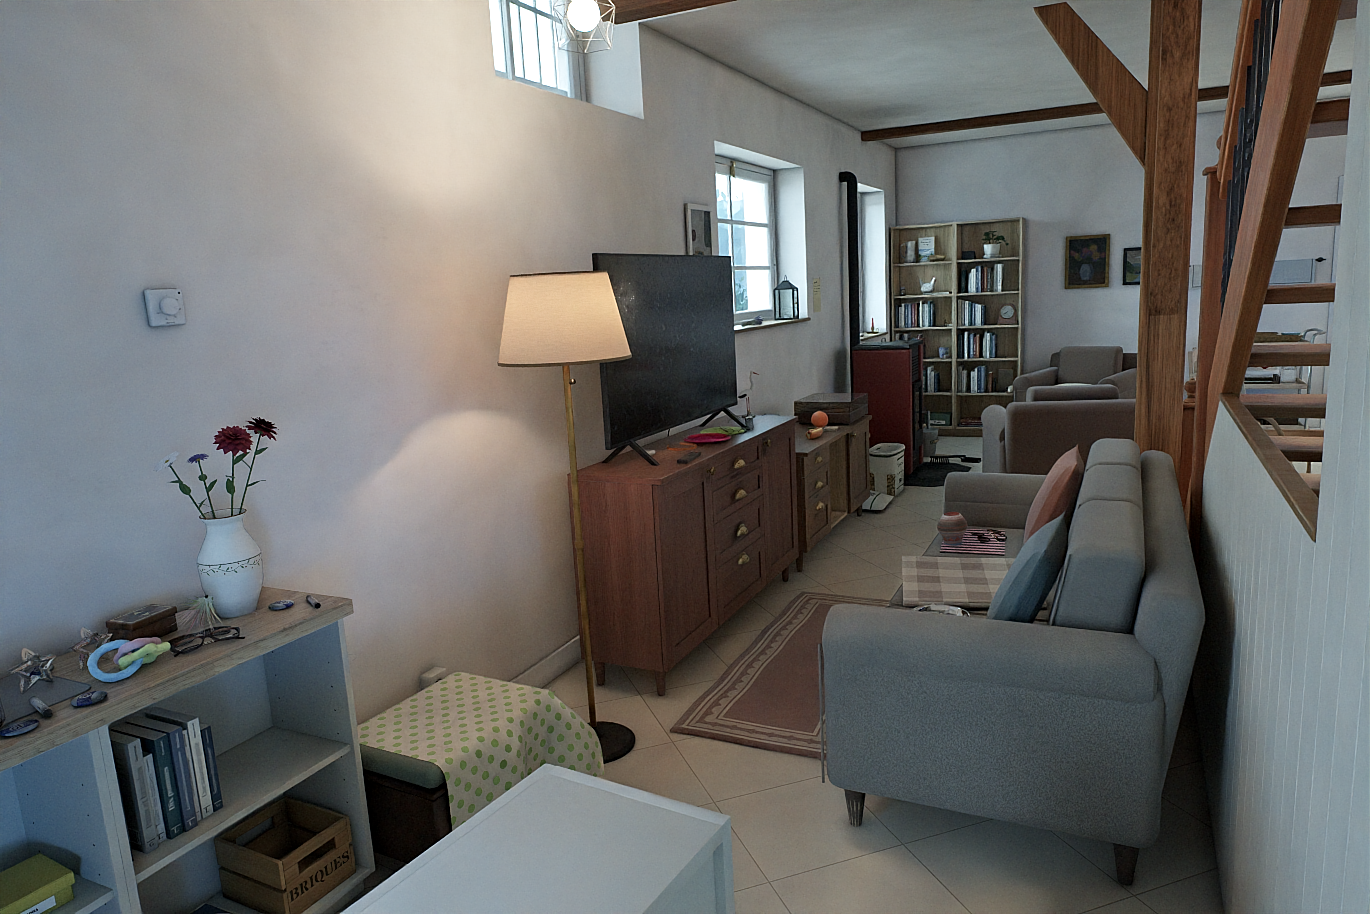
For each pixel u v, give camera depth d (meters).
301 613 2.109
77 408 1.955
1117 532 2.339
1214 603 2.595
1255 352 2.482
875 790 2.430
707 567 3.647
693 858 1.223
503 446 3.301
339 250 2.587
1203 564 2.981
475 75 3.094
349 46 2.596
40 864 1.740
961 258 8.194
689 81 4.573
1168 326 3.793
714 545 3.692
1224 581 2.368
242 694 2.309
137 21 2.044
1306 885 1.256
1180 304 3.759
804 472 4.644
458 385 3.068
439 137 2.944
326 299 2.551
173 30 2.121
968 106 6.582
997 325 8.161
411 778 2.266
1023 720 2.215
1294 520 1.441
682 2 3.609
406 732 2.441
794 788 2.753
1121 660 2.099
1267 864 1.572
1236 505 2.178
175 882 2.160
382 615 2.786
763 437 4.153
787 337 6.014
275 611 2.133
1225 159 2.784
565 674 3.665
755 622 4.120
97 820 1.723
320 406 2.545
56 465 1.920
